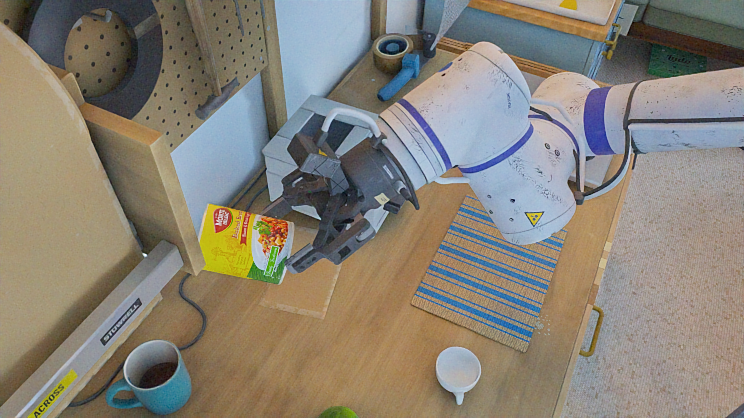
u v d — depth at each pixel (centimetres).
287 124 112.1
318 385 92.3
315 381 92.8
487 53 64.0
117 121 48.5
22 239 44.8
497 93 63.2
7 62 41.3
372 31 156.0
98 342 51.2
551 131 70.9
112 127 48.0
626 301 207.4
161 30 77.2
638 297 208.6
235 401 90.4
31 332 49.0
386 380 93.1
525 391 92.2
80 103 49.5
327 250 62.8
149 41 76.0
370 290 104.4
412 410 89.9
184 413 89.0
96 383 92.0
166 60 84.8
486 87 63.1
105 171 53.5
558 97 75.2
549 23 164.4
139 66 75.8
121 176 52.6
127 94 75.5
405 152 63.4
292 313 101.0
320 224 64.7
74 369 49.6
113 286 56.6
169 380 82.4
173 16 82.8
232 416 88.8
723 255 221.9
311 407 89.9
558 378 93.8
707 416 179.9
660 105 65.7
